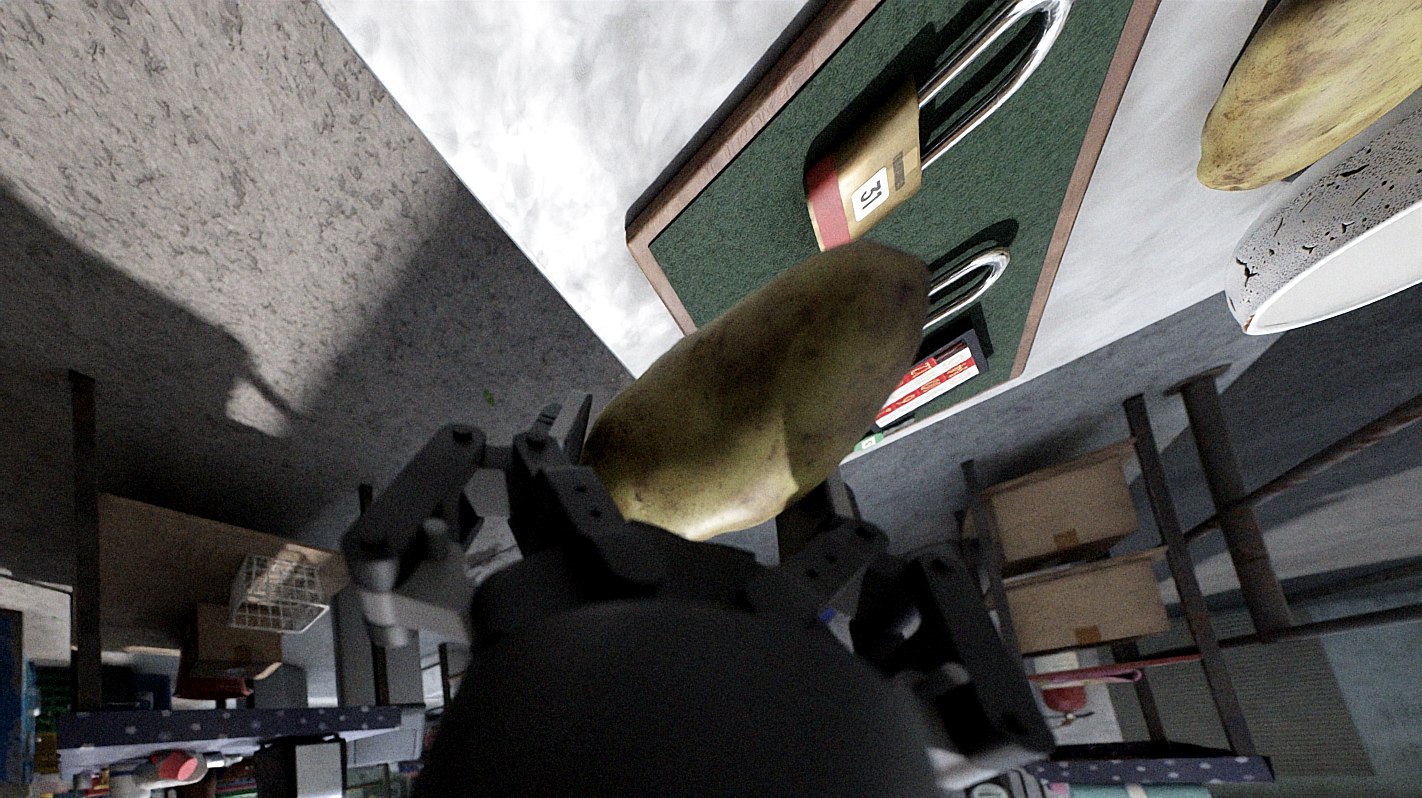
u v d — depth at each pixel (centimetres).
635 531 8.3
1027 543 157.3
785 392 10.3
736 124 21.5
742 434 11.3
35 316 77.2
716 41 19.7
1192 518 263.2
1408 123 25.0
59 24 51.1
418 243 72.1
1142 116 25.2
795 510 13.8
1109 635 145.9
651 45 19.5
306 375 92.7
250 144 59.7
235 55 53.2
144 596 133.9
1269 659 717.2
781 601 7.7
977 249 28.8
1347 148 26.4
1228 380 140.3
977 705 8.2
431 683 351.9
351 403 101.1
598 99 20.7
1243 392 148.2
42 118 56.9
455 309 83.1
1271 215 28.4
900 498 184.9
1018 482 155.1
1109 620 145.9
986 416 138.0
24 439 101.4
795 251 27.0
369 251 72.3
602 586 7.9
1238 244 30.0
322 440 111.2
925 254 28.5
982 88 21.7
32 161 60.1
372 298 79.4
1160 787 138.0
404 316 83.2
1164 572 397.8
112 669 282.7
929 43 20.0
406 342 88.2
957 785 8.8
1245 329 30.8
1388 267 30.4
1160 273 34.6
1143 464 138.2
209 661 143.1
